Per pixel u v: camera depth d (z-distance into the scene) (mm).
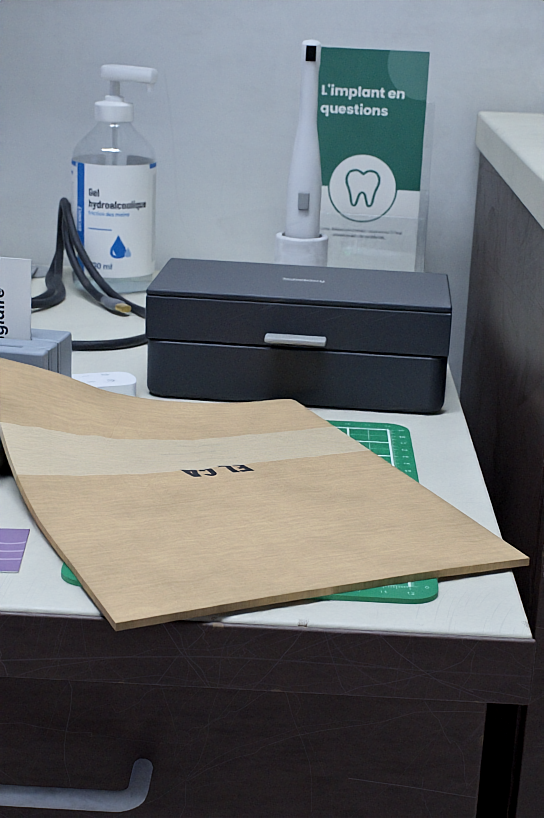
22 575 698
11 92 1338
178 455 849
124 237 1249
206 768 729
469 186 1349
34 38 1323
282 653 663
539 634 911
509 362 1064
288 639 661
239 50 1320
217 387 976
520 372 1008
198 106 1336
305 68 1122
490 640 658
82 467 809
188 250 1376
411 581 703
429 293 980
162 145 1348
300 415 936
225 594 671
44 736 727
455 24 1307
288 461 850
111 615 648
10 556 716
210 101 1334
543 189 923
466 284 1376
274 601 673
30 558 718
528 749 935
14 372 865
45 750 729
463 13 1304
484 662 661
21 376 866
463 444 916
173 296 962
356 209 1279
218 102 1334
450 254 1368
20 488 777
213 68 1326
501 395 1098
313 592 680
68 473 799
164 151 1349
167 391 980
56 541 721
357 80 1247
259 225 1366
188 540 730
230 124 1340
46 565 711
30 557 719
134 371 1043
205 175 1354
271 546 727
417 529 757
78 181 1245
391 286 996
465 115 1330
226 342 967
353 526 757
